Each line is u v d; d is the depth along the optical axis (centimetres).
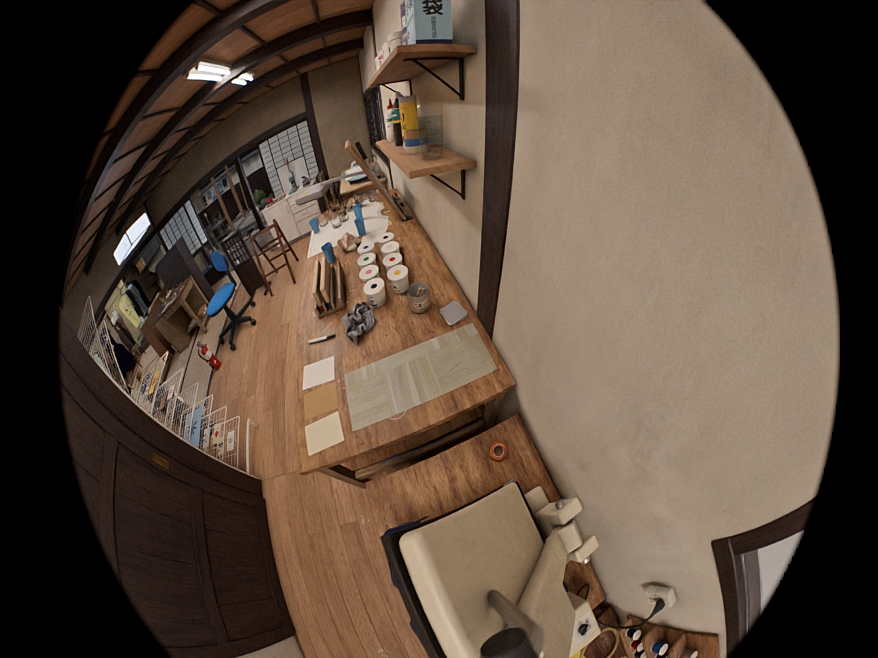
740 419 9.9
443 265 110.7
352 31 97.4
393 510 62.0
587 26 10.0
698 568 10.5
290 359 181.5
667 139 11.7
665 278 19.8
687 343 18.3
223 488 75.5
